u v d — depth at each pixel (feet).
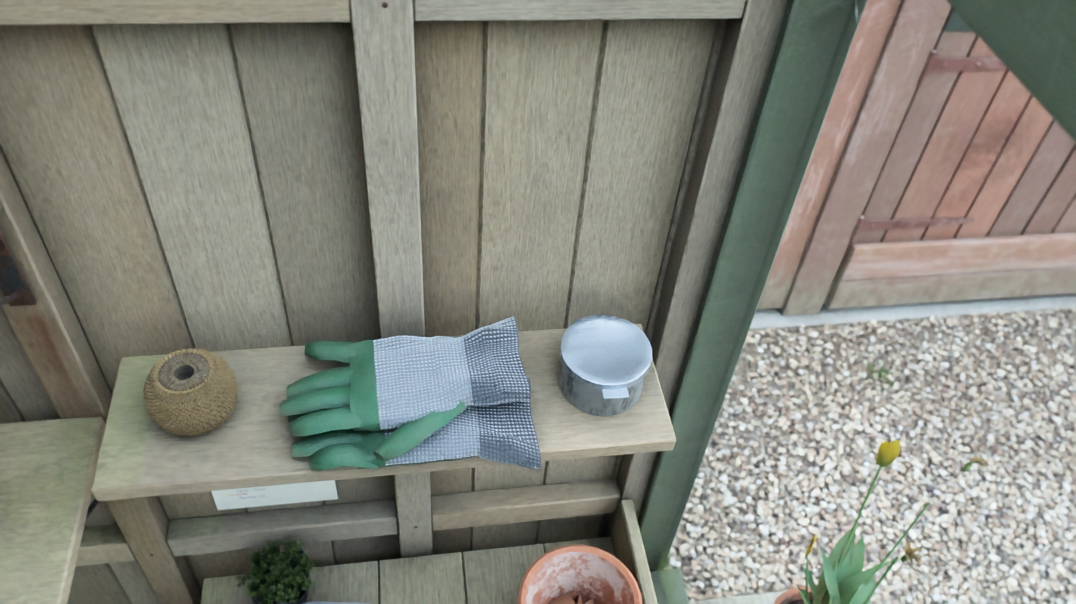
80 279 2.721
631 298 3.163
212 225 2.646
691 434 3.592
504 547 4.087
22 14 2.008
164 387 2.530
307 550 4.087
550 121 2.557
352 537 3.872
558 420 2.784
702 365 3.266
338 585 3.900
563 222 2.849
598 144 2.643
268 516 3.772
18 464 2.872
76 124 2.338
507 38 2.344
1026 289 9.466
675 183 2.801
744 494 7.782
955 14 6.882
